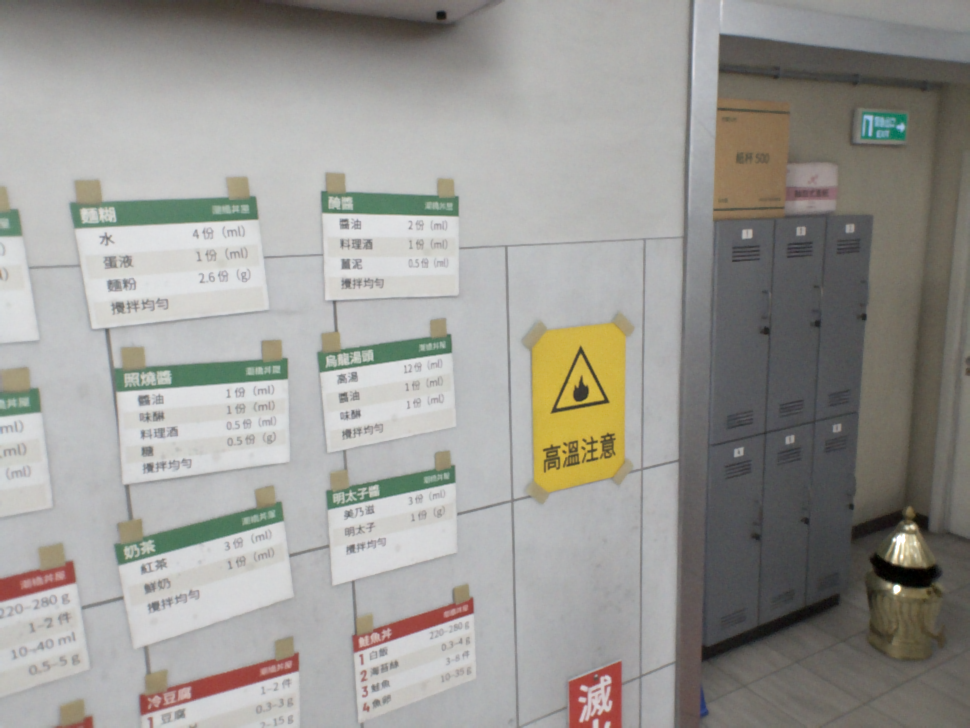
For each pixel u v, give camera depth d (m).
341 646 0.791
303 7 0.671
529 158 0.815
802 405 3.089
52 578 0.642
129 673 0.687
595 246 0.878
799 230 2.916
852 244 3.213
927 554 3.023
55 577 0.643
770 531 3.110
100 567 0.661
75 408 0.632
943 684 2.910
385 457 0.783
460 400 0.818
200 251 0.660
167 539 0.683
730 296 2.784
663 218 0.923
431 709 0.861
